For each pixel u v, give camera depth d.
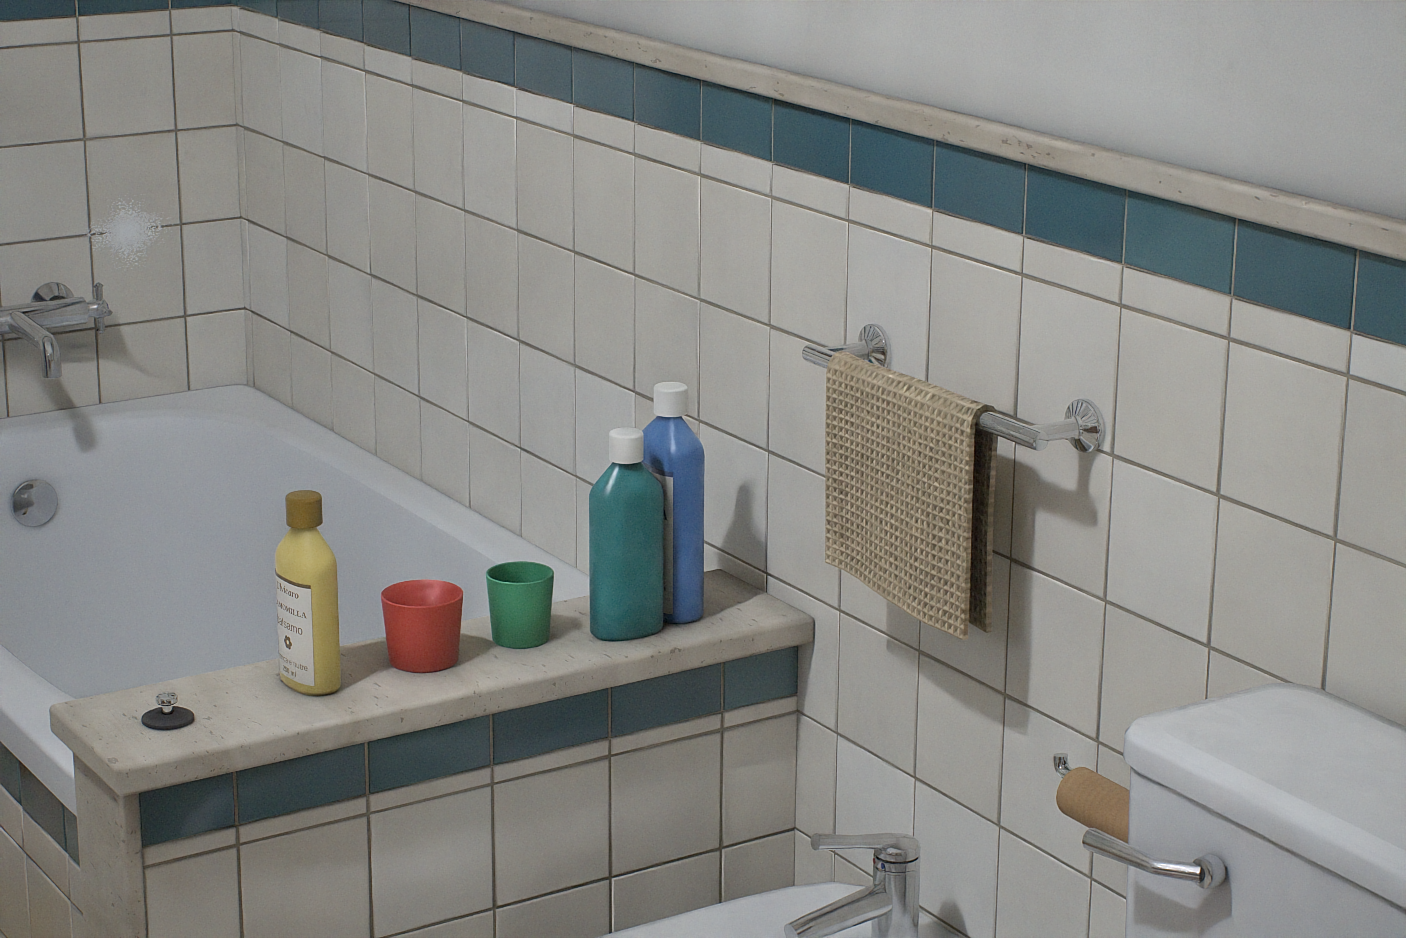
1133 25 2.301
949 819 2.685
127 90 3.818
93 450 3.831
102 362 3.899
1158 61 2.281
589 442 3.183
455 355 3.441
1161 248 2.298
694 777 2.838
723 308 2.897
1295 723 2.124
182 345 3.958
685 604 2.797
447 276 3.427
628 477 2.719
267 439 3.782
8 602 3.796
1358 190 2.112
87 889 2.605
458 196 3.369
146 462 3.864
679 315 2.970
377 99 3.519
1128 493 2.382
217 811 2.546
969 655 2.616
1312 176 2.152
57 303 3.773
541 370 3.255
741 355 2.877
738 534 2.936
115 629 3.877
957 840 2.679
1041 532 2.493
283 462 3.755
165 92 3.849
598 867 2.800
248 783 2.557
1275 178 2.186
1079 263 2.391
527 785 2.727
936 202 2.551
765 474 2.873
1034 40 2.412
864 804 2.808
